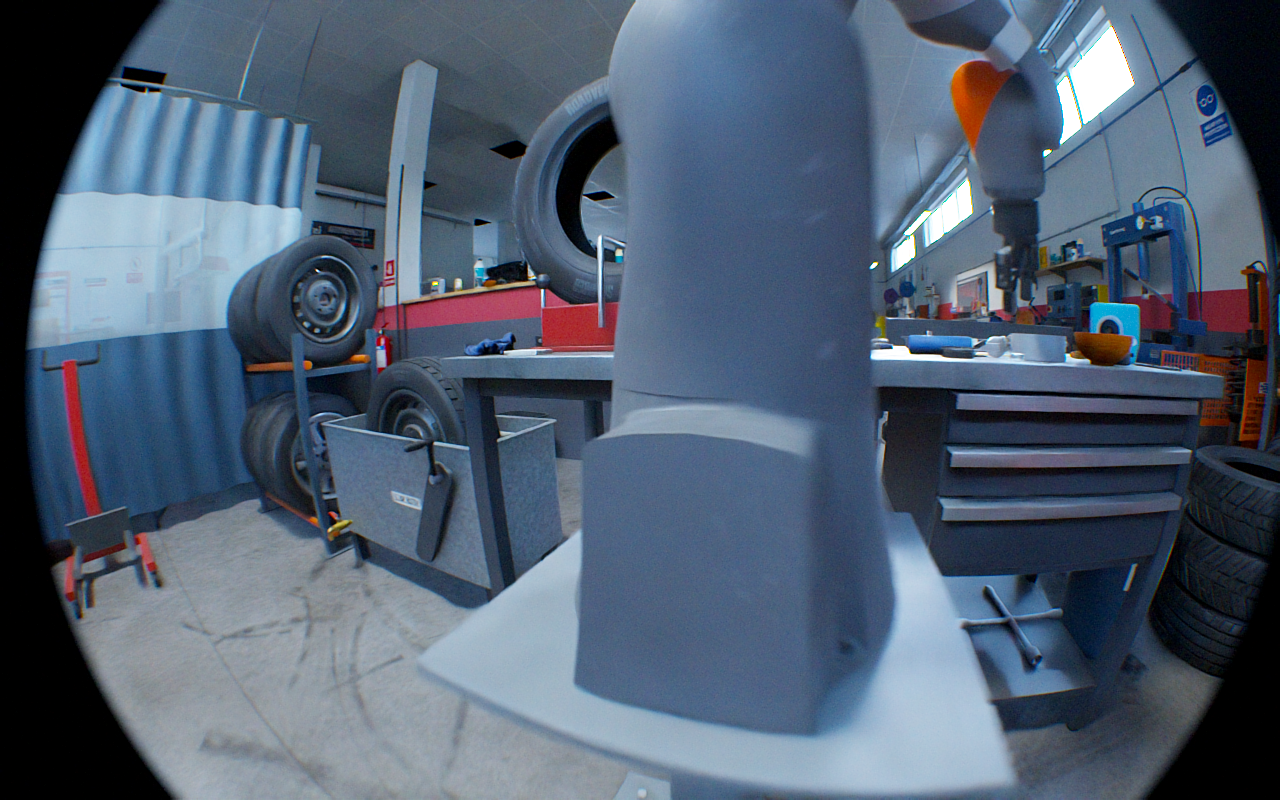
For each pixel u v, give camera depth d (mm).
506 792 611
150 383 1265
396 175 3374
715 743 160
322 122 3775
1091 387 447
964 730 135
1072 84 2024
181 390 1467
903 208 8731
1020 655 674
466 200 8144
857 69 160
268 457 1455
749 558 154
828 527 196
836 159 167
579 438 3092
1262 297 589
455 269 9172
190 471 1501
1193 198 1036
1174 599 579
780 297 186
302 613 1070
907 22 340
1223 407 901
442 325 3436
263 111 3005
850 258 187
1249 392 638
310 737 600
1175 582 604
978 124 395
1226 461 559
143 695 399
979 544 578
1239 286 796
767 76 150
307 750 558
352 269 1695
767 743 157
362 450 1321
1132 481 452
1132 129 1426
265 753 489
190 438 1521
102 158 687
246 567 1238
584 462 172
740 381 197
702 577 161
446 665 205
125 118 744
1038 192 396
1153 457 409
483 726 793
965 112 405
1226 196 748
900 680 182
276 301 1323
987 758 113
